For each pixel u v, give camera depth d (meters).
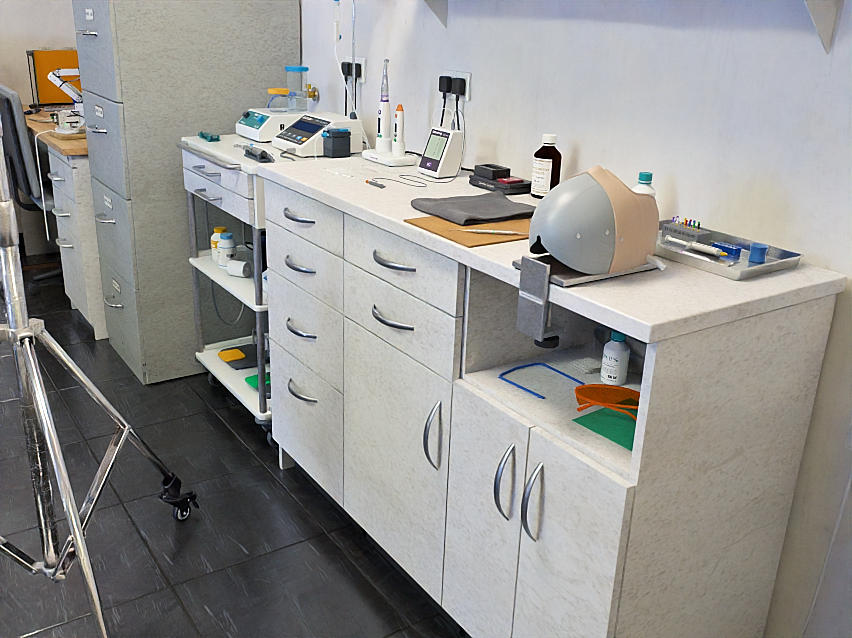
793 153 1.419
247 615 1.830
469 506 1.572
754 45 1.446
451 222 1.581
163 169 2.698
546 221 1.246
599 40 1.736
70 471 2.358
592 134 1.797
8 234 1.490
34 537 2.065
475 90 2.103
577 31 1.783
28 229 4.250
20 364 1.577
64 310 3.561
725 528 1.410
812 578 1.528
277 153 2.383
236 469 2.400
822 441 1.465
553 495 1.357
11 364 3.023
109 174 2.788
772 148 1.450
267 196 2.115
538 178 1.811
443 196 1.818
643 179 1.596
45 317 3.475
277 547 2.062
